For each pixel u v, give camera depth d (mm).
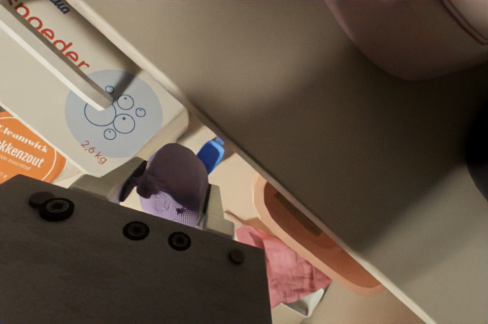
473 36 61
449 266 108
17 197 71
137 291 64
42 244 63
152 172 132
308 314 553
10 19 165
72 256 64
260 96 81
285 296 518
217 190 141
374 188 95
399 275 100
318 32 85
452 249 108
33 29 171
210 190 138
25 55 184
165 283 69
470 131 104
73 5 77
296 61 84
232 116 79
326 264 430
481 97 108
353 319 491
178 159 144
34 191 75
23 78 185
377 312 465
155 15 71
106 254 69
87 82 180
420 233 102
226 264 84
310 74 85
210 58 76
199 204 149
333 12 83
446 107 103
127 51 77
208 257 84
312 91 86
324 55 86
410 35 70
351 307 512
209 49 76
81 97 183
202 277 76
